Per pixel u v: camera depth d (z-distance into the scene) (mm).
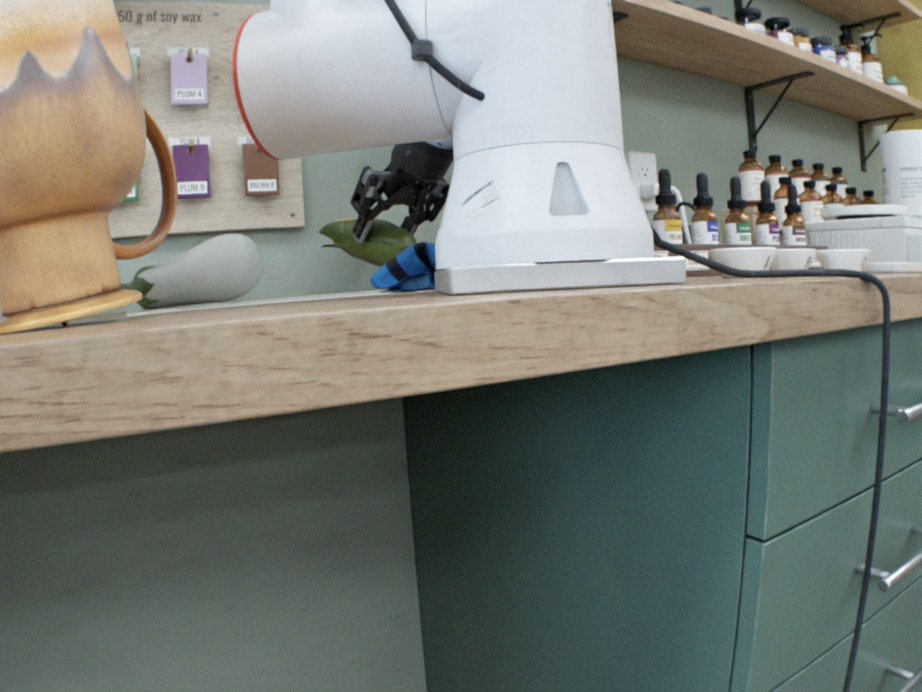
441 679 1024
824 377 451
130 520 841
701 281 439
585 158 370
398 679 1069
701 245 662
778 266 554
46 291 309
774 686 471
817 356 444
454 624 946
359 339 255
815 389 446
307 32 390
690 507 497
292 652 973
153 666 867
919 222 722
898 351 514
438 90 390
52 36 269
